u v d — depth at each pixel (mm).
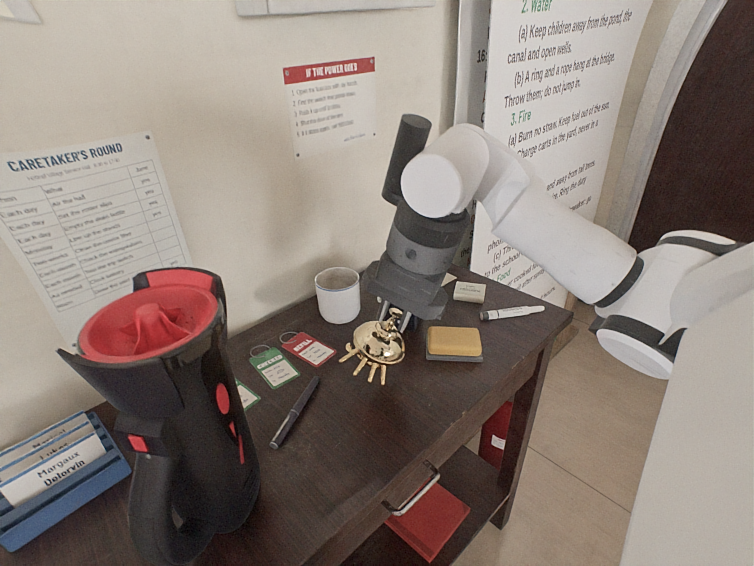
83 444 555
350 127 841
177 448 386
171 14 569
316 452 590
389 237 526
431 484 624
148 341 370
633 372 1730
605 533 1212
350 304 806
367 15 773
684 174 1755
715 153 1667
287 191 798
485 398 672
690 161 1725
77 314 627
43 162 534
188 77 611
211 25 605
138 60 562
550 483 1346
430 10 870
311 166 814
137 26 549
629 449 1434
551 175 1248
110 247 624
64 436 561
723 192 1695
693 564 66
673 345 359
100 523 520
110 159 581
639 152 1695
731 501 70
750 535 65
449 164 401
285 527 506
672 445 86
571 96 1169
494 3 823
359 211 946
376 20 791
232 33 629
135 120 586
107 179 588
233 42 634
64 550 501
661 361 377
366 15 772
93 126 556
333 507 524
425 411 641
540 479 1359
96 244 609
